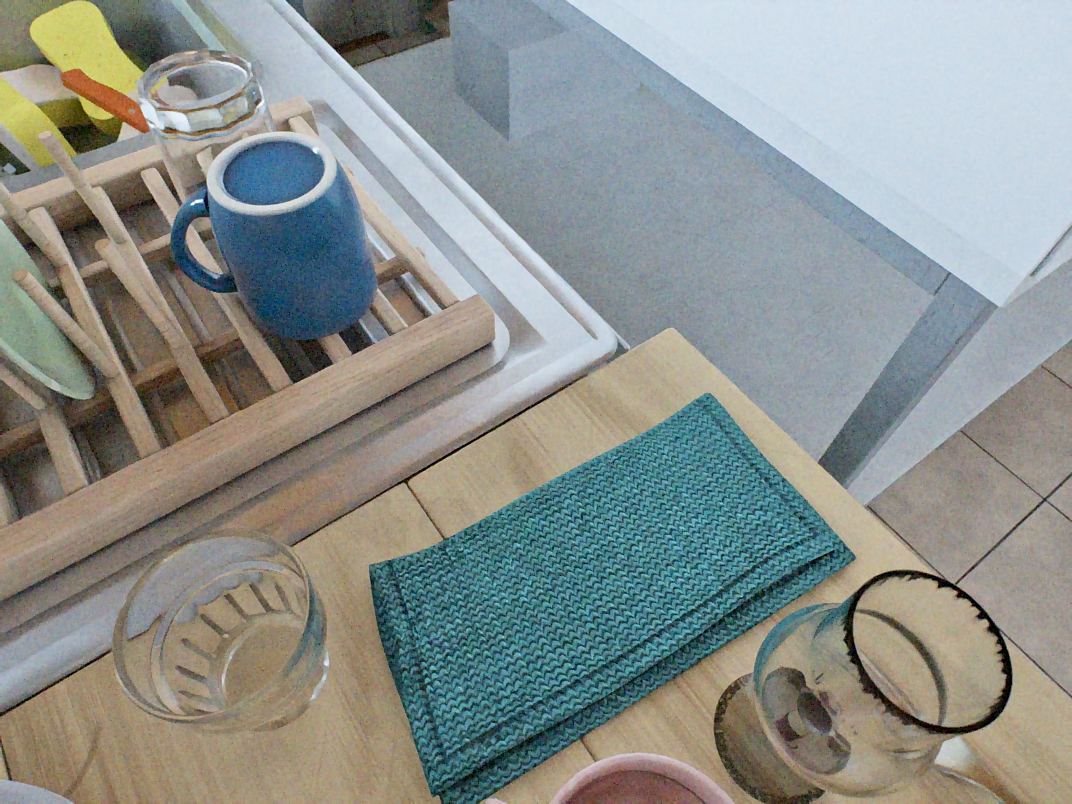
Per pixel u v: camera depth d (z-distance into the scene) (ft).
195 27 2.625
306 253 1.283
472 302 1.520
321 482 1.354
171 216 1.658
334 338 1.461
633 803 1.025
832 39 1.722
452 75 5.940
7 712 1.209
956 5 1.461
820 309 4.521
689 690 1.153
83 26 2.731
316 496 1.337
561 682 1.128
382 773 1.072
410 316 1.630
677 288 4.593
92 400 1.402
